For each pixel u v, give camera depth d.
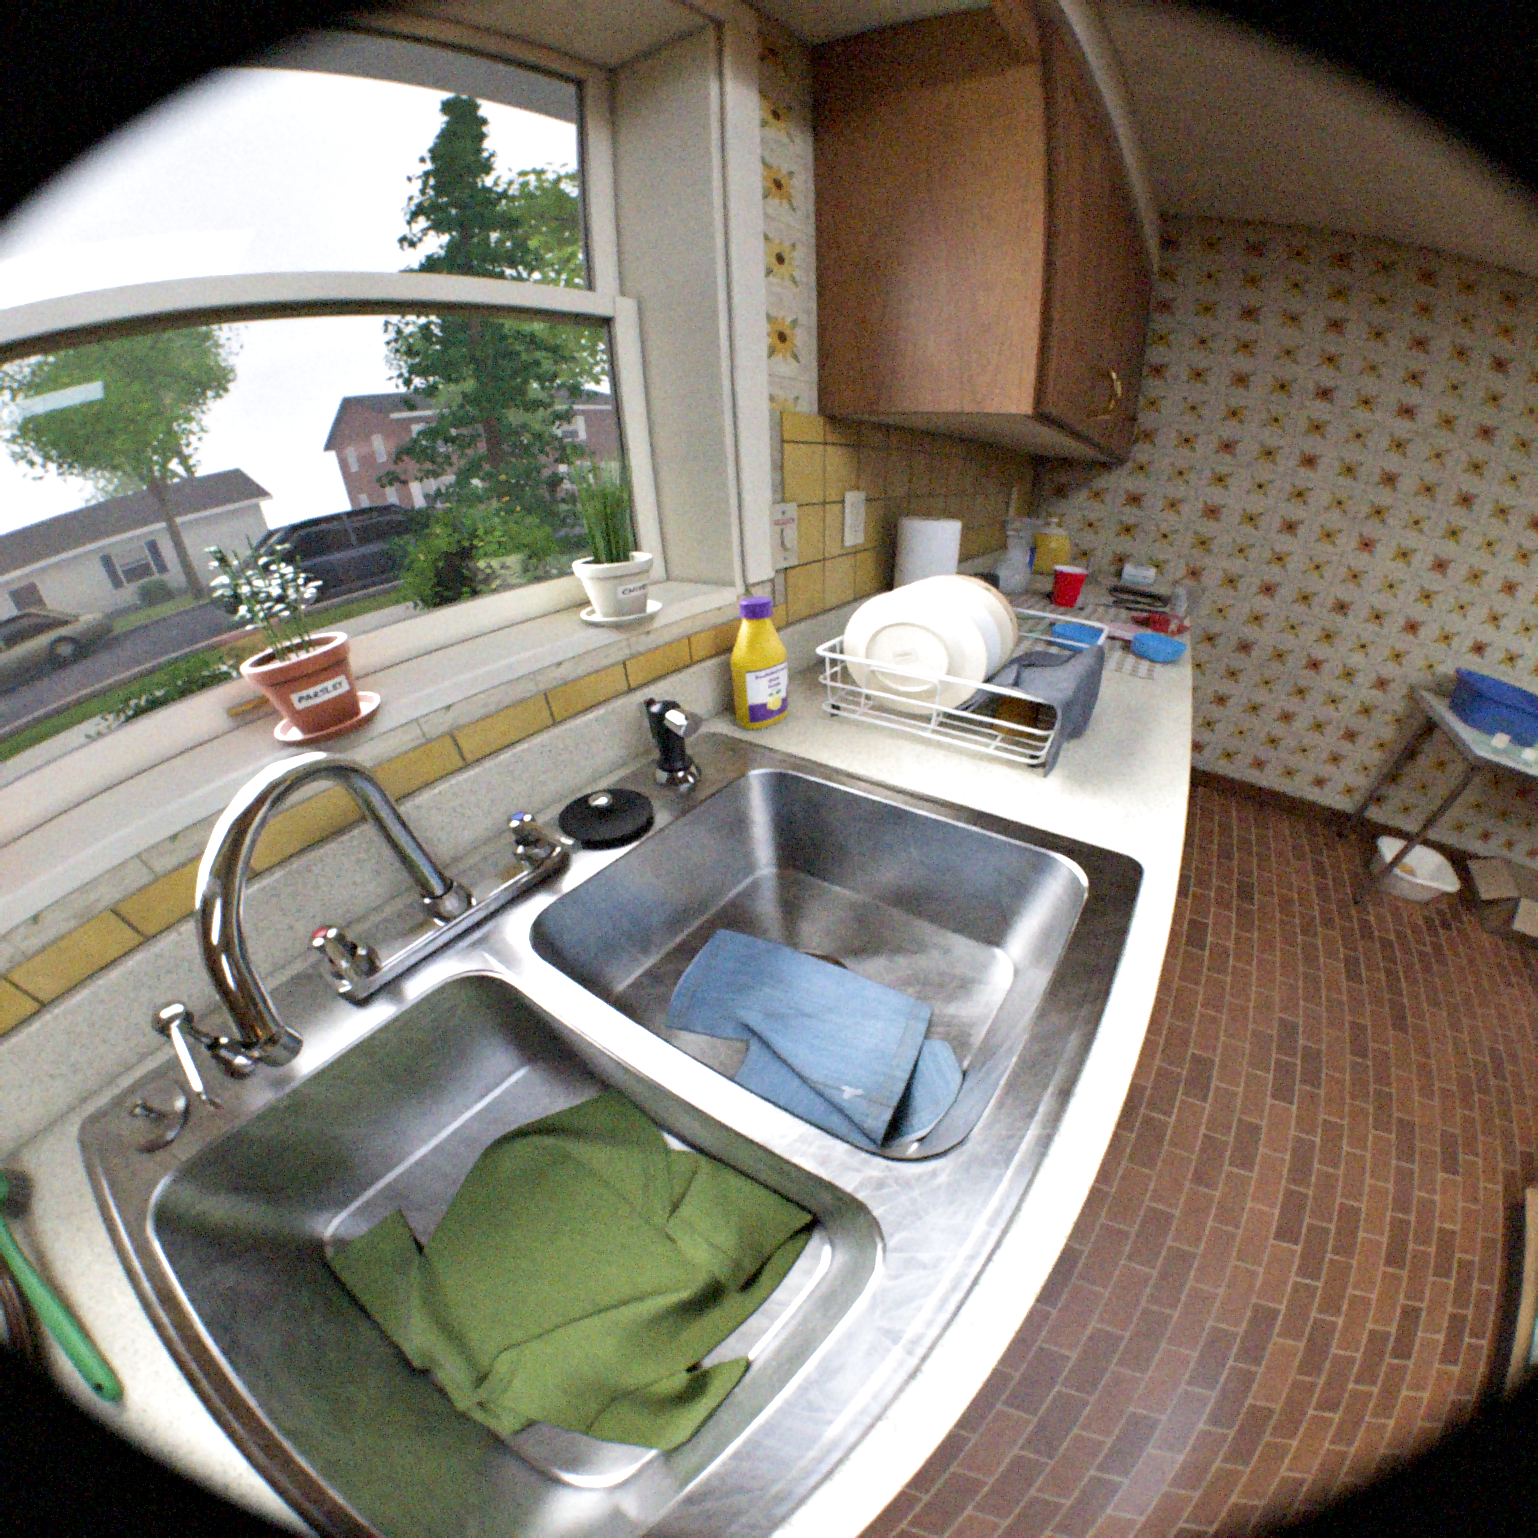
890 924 0.670
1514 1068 0.781
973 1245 0.225
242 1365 0.115
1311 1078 0.949
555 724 0.584
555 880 0.497
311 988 0.371
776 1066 0.503
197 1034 0.268
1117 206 0.574
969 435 1.005
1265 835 1.765
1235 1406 0.363
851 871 0.696
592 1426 0.196
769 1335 0.277
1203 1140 0.879
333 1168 0.323
